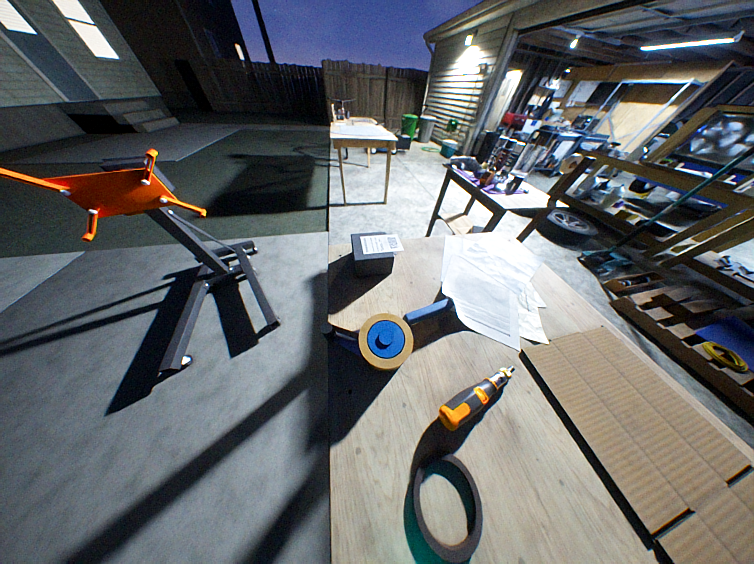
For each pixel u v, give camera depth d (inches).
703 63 115.78
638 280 63.55
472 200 63.89
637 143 148.89
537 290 18.94
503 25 114.96
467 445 10.09
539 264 21.74
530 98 246.23
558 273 66.32
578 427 10.73
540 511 8.51
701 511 8.55
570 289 19.39
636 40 150.65
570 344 14.57
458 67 161.73
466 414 10.08
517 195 39.71
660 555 7.74
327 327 12.35
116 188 25.73
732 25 106.35
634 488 9.02
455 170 49.09
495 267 20.83
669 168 71.10
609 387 12.43
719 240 61.88
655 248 76.35
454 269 20.17
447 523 8.11
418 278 18.95
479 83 141.43
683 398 12.43
